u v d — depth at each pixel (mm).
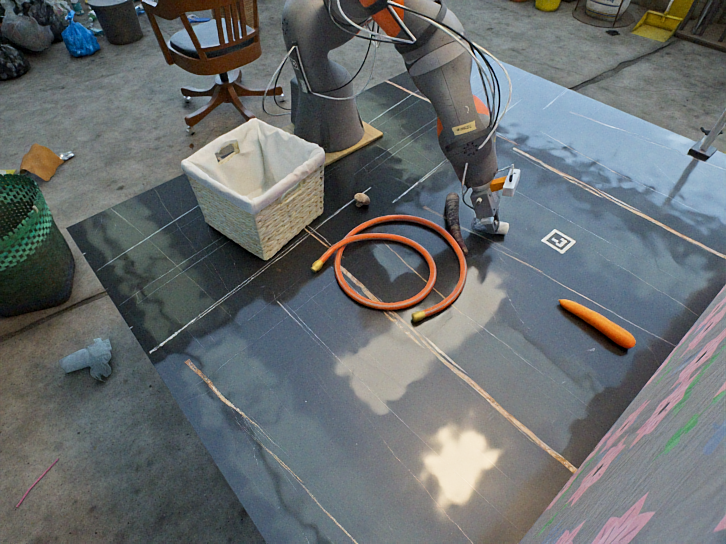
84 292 2121
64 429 1696
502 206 1285
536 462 832
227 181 1228
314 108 1374
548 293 1083
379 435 870
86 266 2227
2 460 1626
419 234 1220
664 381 701
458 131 974
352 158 1446
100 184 2642
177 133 2973
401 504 790
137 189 2606
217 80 2968
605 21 3976
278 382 946
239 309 1070
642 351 976
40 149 2659
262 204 1024
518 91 1697
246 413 903
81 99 3284
